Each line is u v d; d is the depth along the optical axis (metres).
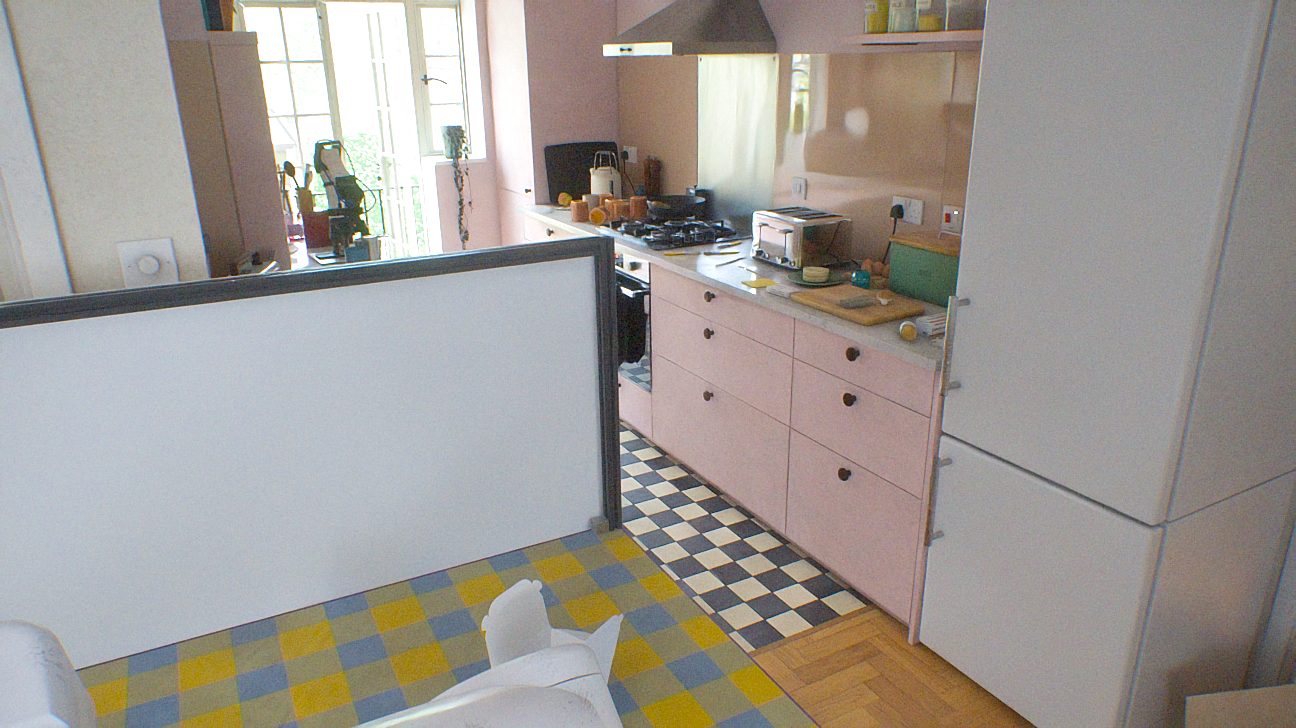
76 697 0.323
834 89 3.363
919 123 3.024
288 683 1.382
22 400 1.276
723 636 1.479
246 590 1.515
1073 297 1.921
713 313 3.250
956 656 2.435
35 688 0.298
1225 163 1.604
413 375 1.544
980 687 2.426
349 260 3.177
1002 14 1.953
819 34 3.390
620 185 4.665
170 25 2.397
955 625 2.417
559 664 0.411
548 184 4.782
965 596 2.364
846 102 3.319
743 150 3.953
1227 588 2.117
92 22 1.399
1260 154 1.645
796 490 2.982
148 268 1.514
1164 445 1.798
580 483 1.777
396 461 1.576
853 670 2.500
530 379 1.655
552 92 4.697
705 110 4.164
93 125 1.438
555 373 1.677
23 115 1.376
